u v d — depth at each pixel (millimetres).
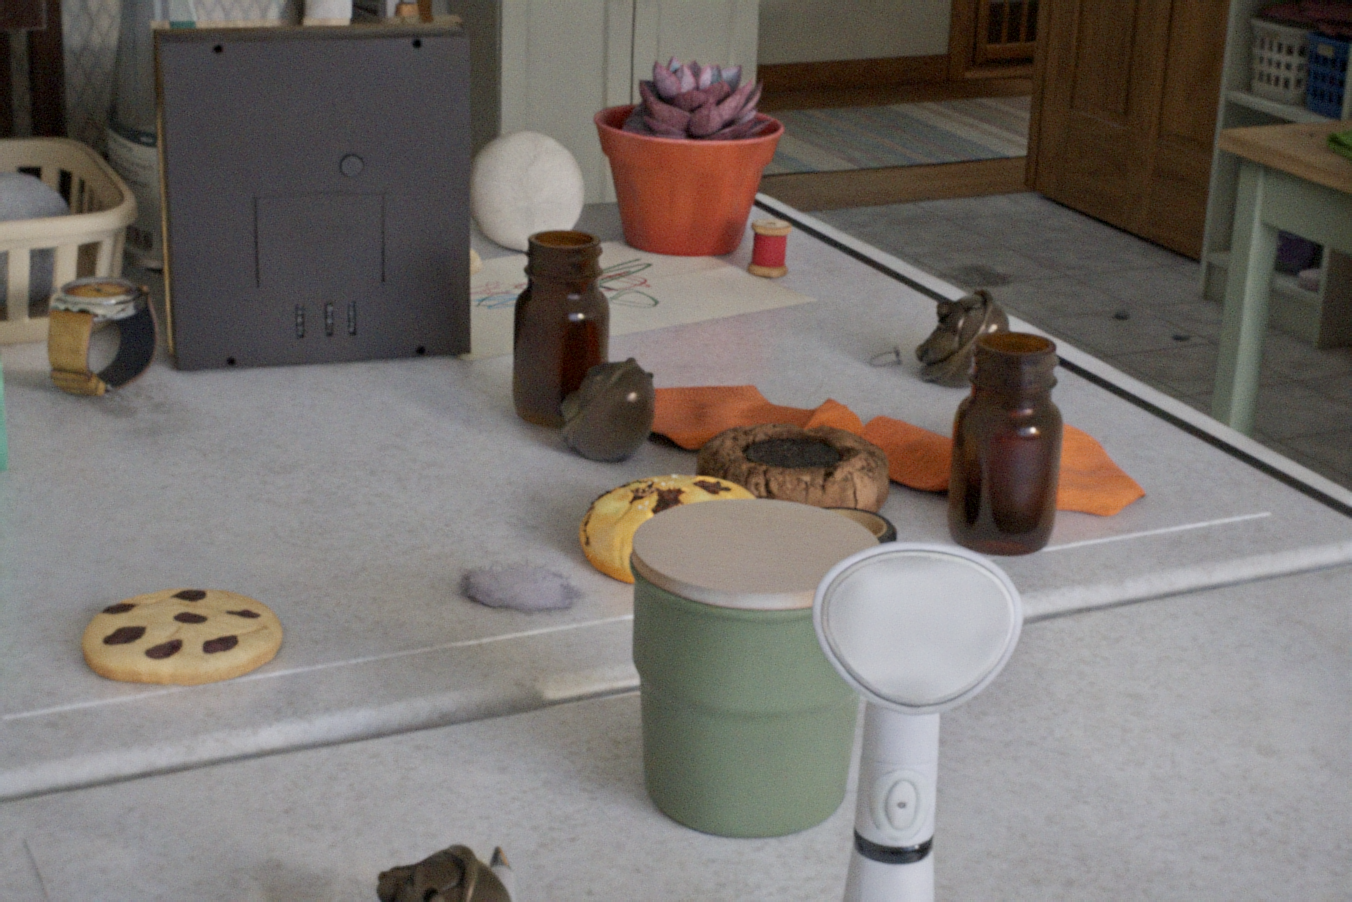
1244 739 848
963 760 825
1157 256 5213
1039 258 5163
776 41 6743
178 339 1208
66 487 1060
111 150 1384
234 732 844
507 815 778
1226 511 1079
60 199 1293
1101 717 861
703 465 1066
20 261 1229
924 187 5753
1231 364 2729
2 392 1063
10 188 1271
